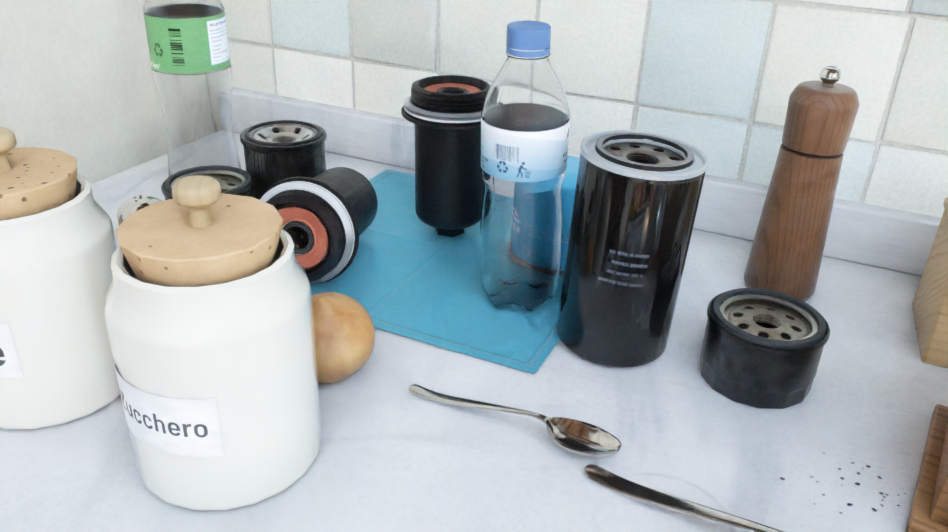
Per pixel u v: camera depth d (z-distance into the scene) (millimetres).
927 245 666
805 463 464
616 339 528
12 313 425
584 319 532
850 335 591
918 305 610
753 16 663
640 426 488
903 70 634
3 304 421
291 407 408
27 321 430
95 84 802
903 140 655
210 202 374
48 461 441
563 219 625
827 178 584
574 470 451
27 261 418
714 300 535
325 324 495
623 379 531
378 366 533
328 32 844
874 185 678
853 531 419
